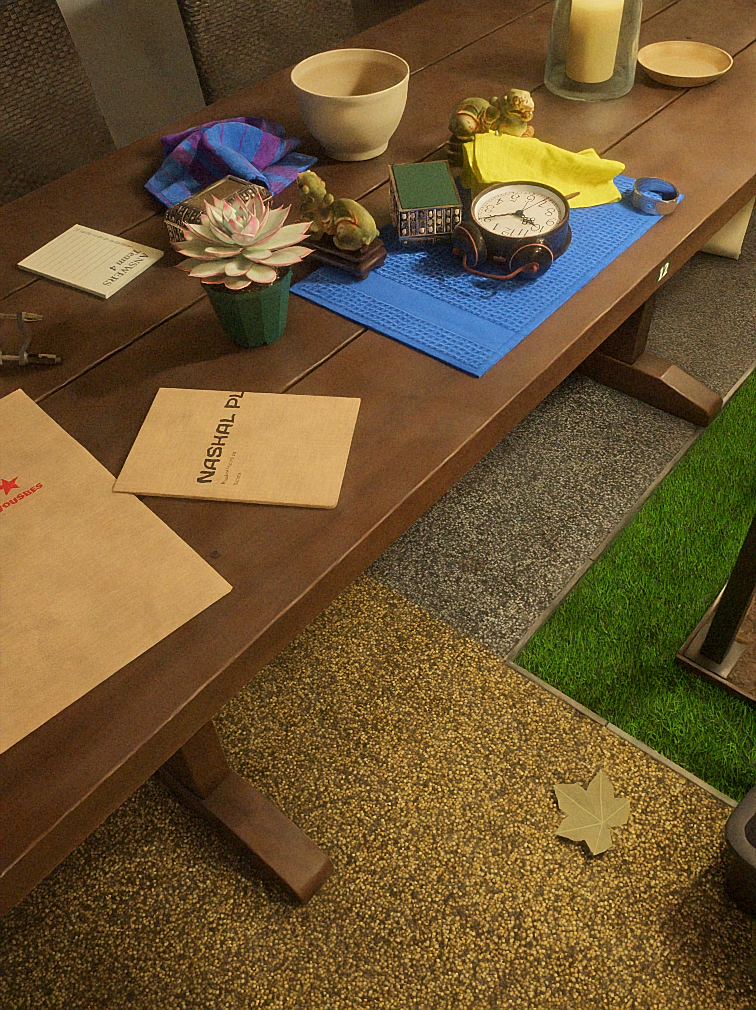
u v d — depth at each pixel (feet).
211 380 3.054
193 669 2.265
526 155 3.665
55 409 2.985
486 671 5.116
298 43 5.510
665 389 6.423
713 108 4.337
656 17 5.198
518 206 3.469
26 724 2.168
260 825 4.296
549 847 4.413
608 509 5.921
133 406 2.978
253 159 3.936
